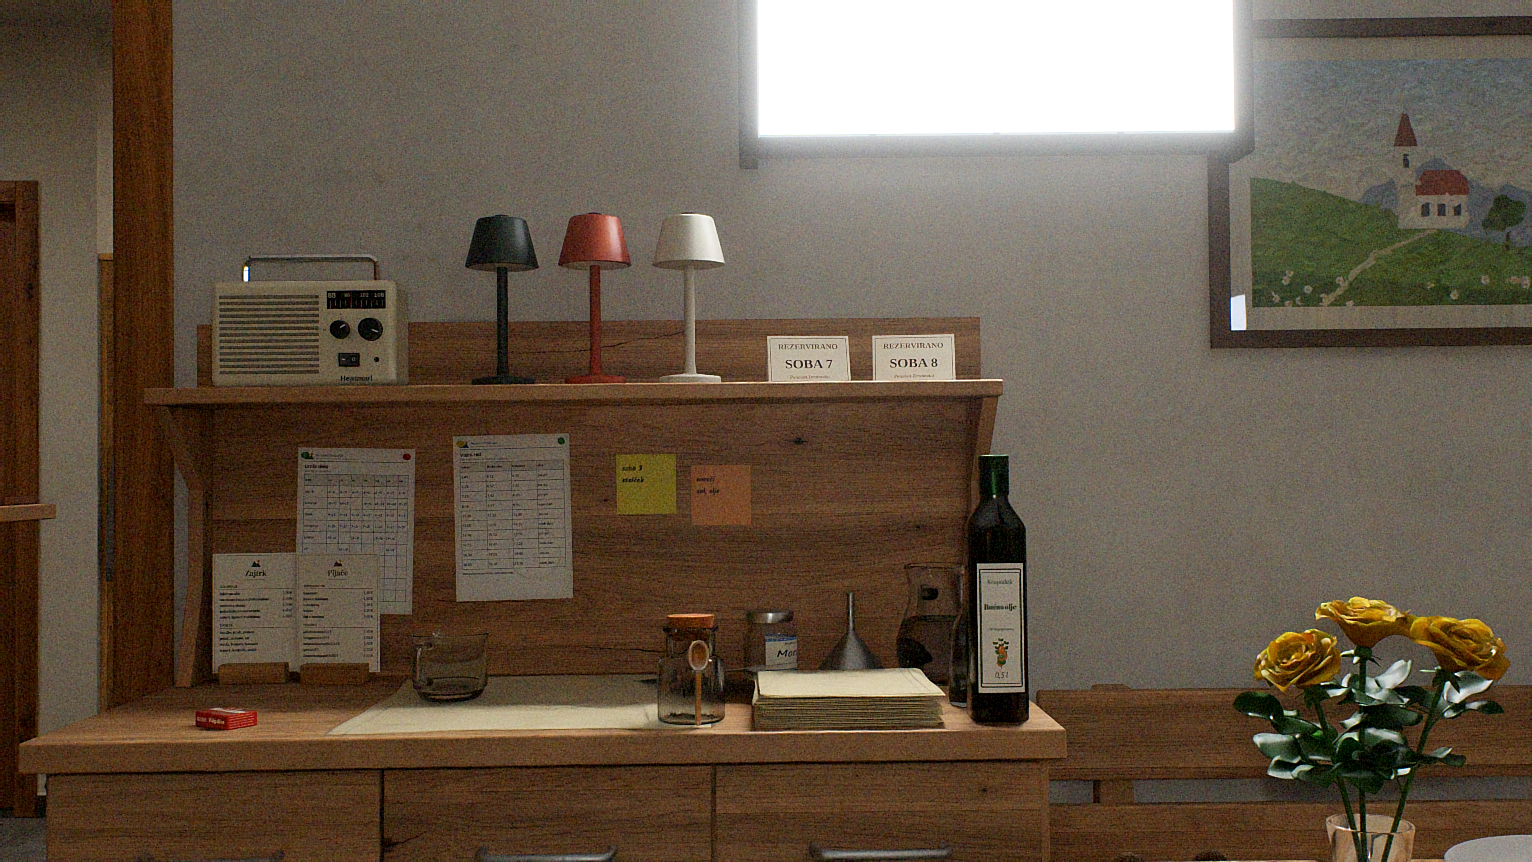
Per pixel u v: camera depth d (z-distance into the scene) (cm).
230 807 145.4
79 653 495.4
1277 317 191.2
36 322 496.5
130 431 188.9
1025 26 185.1
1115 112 185.0
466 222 191.5
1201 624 191.1
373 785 145.6
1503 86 192.2
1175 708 181.8
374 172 191.5
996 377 191.6
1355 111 191.9
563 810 145.7
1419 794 190.8
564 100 192.0
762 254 191.7
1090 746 181.6
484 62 192.0
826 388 172.0
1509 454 192.0
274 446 187.8
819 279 191.7
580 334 188.5
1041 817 146.2
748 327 188.7
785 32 184.8
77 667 495.3
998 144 184.0
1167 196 192.4
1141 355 191.9
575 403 181.1
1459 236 191.6
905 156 185.0
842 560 188.1
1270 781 190.7
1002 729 145.3
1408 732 182.0
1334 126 191.8
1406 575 191.5
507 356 181.1
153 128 189.8
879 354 180.5
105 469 499.0
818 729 146.2
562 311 191.3
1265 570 191.3
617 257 177.7
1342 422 191.9
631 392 171.7
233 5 191.9
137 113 189.9
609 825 145.7
